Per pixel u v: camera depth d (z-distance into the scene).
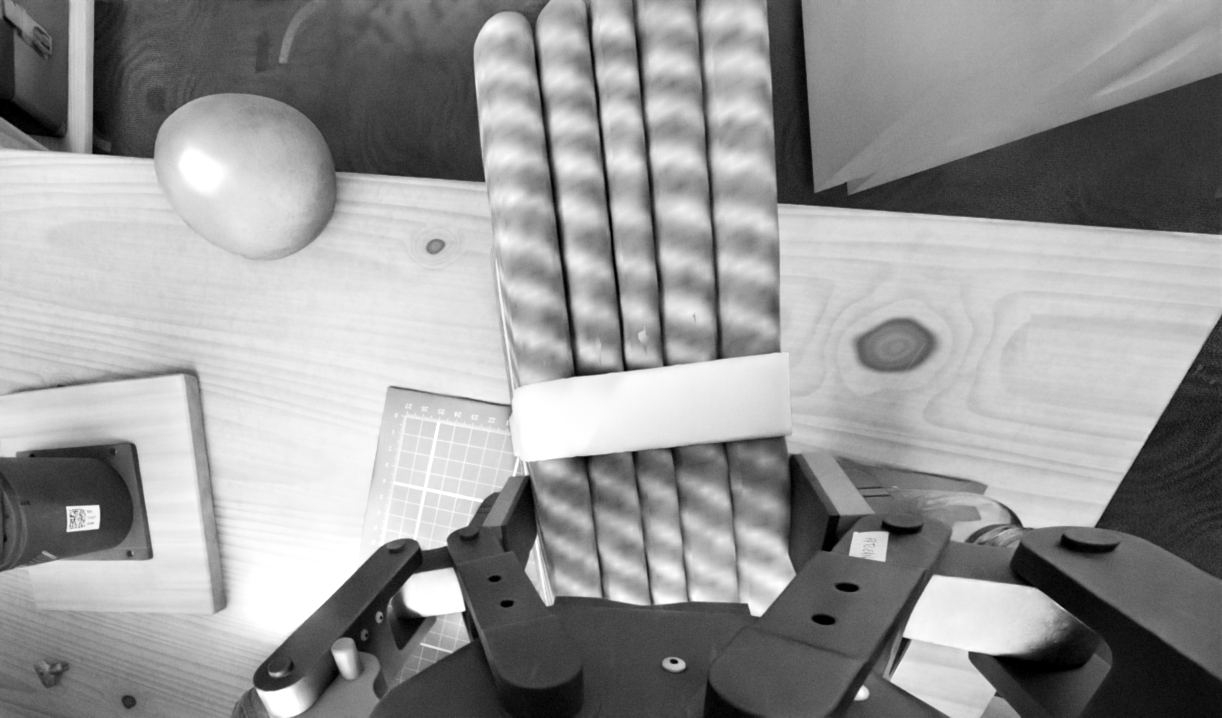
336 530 0.318
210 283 0.303
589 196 0.111
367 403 0.295
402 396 0.286
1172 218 0.687
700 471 0.119
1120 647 0.061
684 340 0.115
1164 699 0.056
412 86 0.884
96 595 0.360
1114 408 0.213
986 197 0.729
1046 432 0.220
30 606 0.403
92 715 0.413
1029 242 0.208
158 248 0.306
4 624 0.415
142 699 0.394
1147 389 0.209
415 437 0.289
